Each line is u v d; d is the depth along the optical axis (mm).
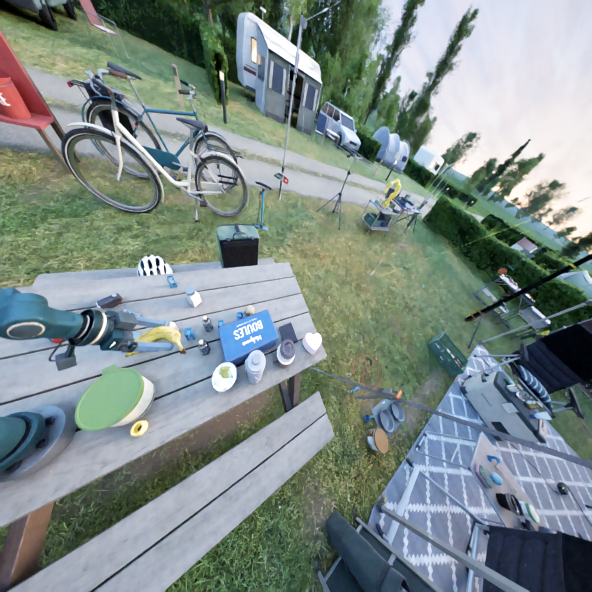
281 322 894
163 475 894
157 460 915
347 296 2346
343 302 2242
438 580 1027
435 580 1022
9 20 3614
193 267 1226
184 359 642
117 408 434
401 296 2875
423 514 1201
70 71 3267
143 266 992
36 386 471
